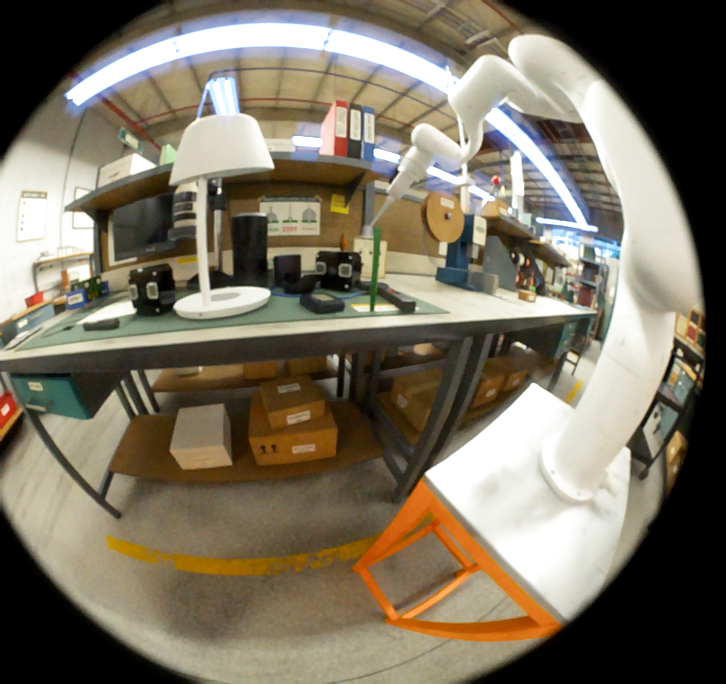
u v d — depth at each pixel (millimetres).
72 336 210
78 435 679
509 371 1199
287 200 856
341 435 965
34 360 122
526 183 3244
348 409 1144
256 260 509
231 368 1475
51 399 182
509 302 607
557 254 1212
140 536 383
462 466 180
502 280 1046
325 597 362
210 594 281
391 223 1032
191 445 660
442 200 637
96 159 1056
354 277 491
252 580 395
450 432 608
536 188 3167
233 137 208
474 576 333
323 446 801
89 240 1583
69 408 211
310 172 709
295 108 2333
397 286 662
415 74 852
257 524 643
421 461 629
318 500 793
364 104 2190
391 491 830
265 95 1842
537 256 1530
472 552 104
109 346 200
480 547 99
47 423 553
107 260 655
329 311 342
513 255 1100
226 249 866
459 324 348
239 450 829
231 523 621
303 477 910
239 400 1428
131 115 1041
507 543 82
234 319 304
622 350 68
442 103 1700
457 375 490
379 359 1147
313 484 875
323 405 807
